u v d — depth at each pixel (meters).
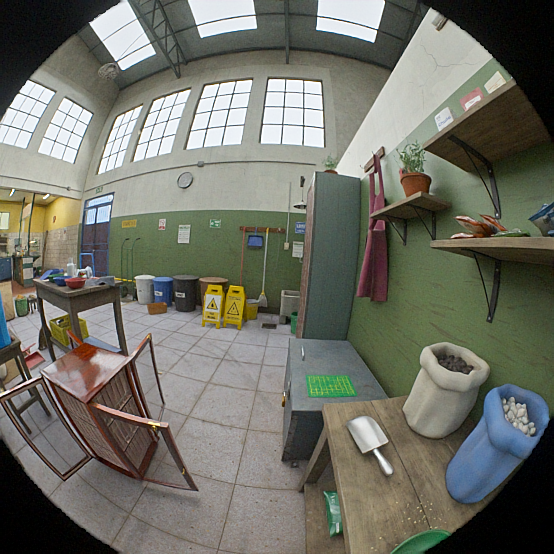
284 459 0.691
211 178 3.142
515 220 0.191
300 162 2.974
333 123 2.831
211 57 2.663
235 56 2.643
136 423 0.335
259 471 0.620
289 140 3.041
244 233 3.149
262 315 3.235
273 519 0.332
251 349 2.005
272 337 2.368
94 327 1.756
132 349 1.565
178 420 0.885
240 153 3.048
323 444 0.430
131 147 3.147
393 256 0.978
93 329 1.699
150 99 2.937
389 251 1.027
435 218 0.593
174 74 2.789
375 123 1.011
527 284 0.160
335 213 1.530
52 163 1.895
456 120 0.193
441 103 0.334
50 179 2.037
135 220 3.341
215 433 0.850
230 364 1.661
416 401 0.341
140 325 2.171
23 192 1.753
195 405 1.059
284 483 0.547
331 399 0.697
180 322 2.522
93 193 3.358
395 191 0.920
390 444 0.288
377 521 0.088
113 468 0.346
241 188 3.131
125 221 3.362
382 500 0.137
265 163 3.045
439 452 0.196
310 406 0.658
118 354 0.588
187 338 2.070
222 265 3.317
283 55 2.576
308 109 2.906
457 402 0.230
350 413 0.432
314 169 2.997
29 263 2.237
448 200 0.498
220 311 2.509
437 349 0.383
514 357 0.166
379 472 0.214
